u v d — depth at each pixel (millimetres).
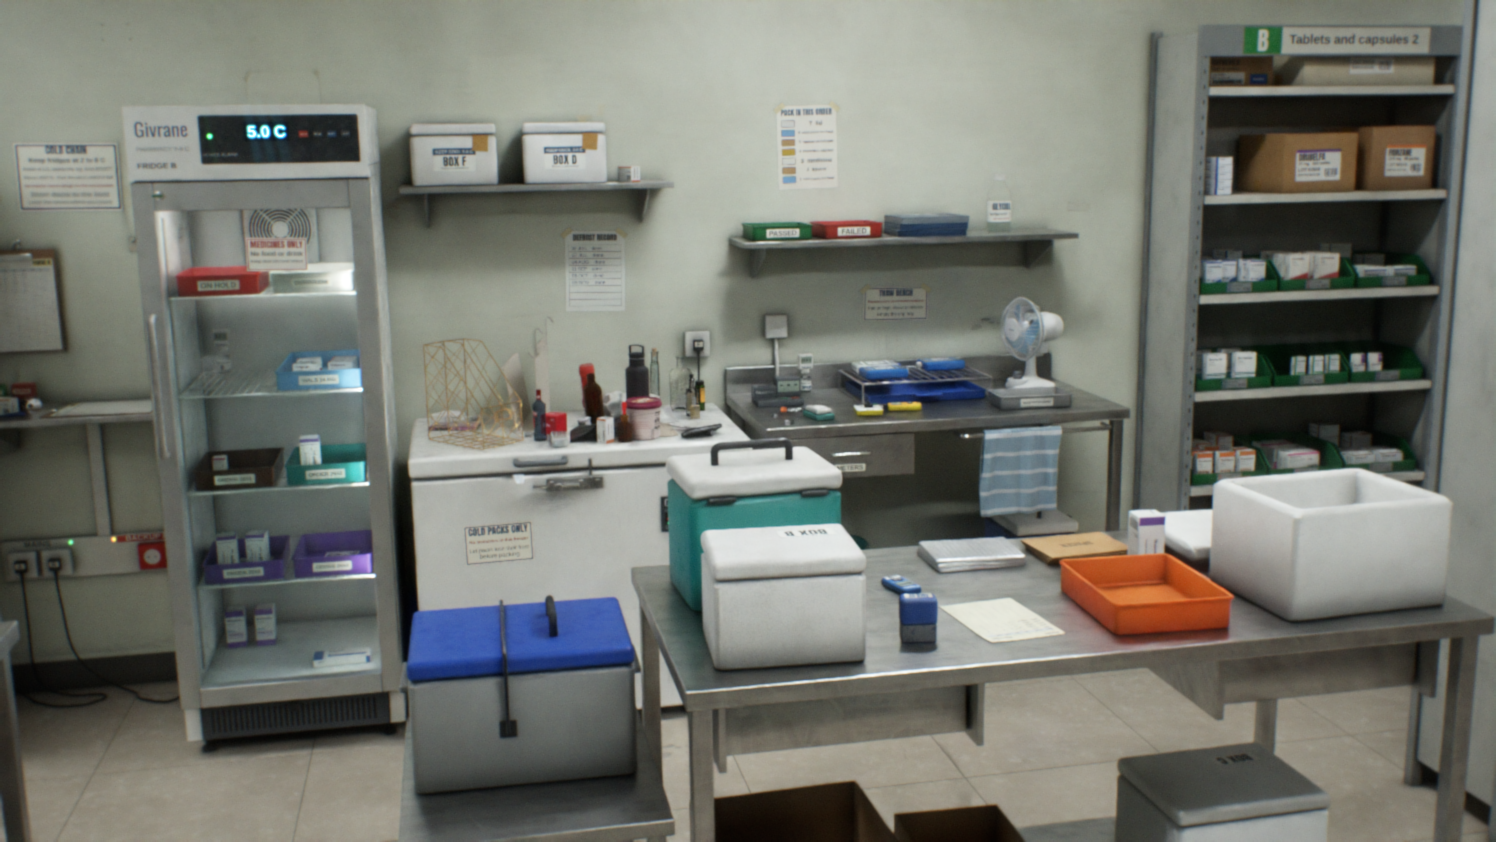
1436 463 3671
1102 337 5202
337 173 3857
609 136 4700
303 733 4292
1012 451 4440
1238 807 2814
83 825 3731
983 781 3911
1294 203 5249
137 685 4693
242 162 3802
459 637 2590
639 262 4798
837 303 4969
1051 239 4814
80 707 4515
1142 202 5136
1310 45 4765
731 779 3945
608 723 2549
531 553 4167
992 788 3869
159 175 3765
